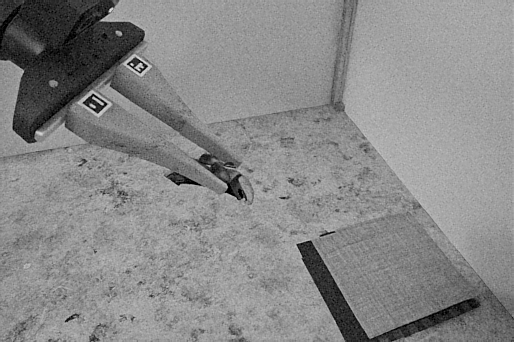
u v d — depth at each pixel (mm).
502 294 606
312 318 591
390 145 819
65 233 699
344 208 750
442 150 675
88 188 779
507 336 575
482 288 631
